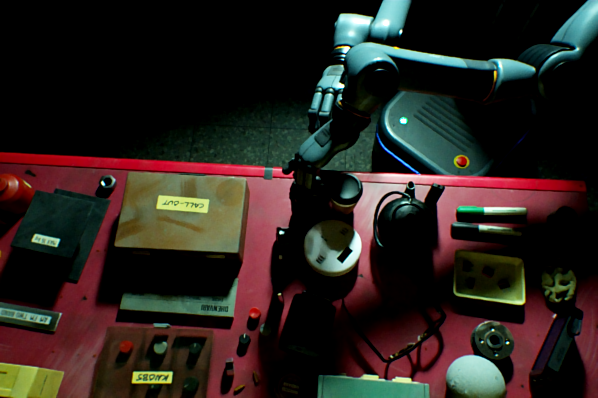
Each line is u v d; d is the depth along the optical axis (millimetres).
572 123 2185
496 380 984
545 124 2187
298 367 1073
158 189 1130
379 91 878
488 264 1131
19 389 967
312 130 1045
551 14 1473
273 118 2233
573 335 1007
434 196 1146
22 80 2322
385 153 2009
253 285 1131
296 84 2286
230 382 1067
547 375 987
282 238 1108
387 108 1951
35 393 991
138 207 1118
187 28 2396
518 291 1104
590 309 1099
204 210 1111
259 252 1155
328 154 923
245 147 2191
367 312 1106
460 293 1111
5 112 2271
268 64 2324
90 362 1089
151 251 1101
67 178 1227
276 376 1068
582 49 980
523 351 1074
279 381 1041
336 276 1133
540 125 2186
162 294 1113
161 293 1114
